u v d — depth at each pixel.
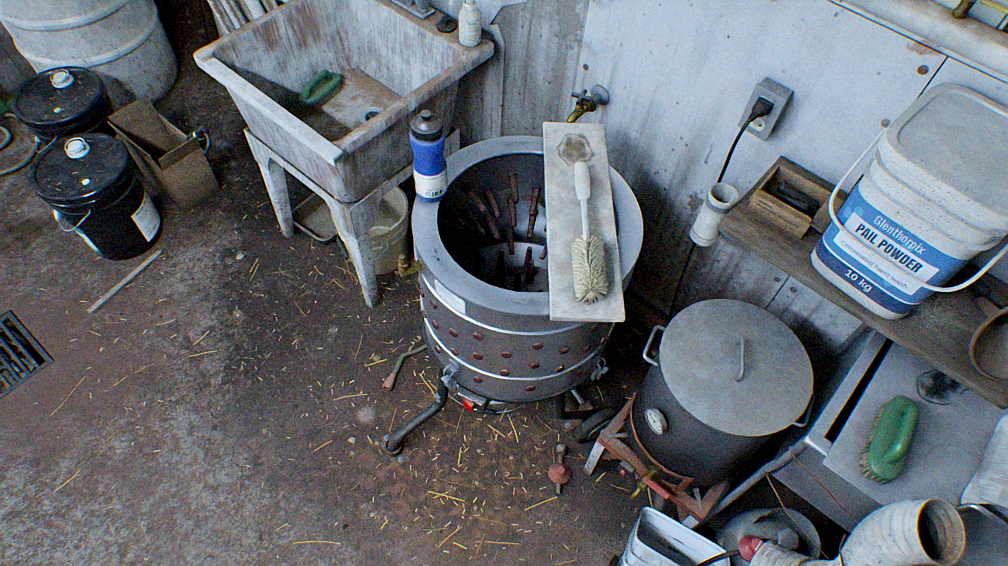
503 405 2.151
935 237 1.096
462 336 1.511
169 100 2.850
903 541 1.010
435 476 2.017
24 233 2.439
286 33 1.952
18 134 2.709
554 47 1.799
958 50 1.045
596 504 1.990
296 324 2.280
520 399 1.703
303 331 2.266
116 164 2.161
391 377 2.159
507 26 1.868
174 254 2.416
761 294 1.869
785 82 1.398
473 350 1.538
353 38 2.126
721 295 1.989
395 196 2.335
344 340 2.254
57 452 2.004
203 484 1.972
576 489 2.013
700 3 1.411
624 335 2.308
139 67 2.654
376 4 1.954
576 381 1.737
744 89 1.476
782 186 1.413
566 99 1.902
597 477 2.035
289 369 2.188
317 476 2.001
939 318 1.295
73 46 2.448
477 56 1.827
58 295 2.303
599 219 1.457
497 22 1.885
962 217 1.040
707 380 1.413
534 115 2.046
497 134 2.228
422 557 1.888
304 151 1.782
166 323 2.261
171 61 2.830
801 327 1.846
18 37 2.439
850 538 1.147
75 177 2.125
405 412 2.124
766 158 1.557
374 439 2.071
